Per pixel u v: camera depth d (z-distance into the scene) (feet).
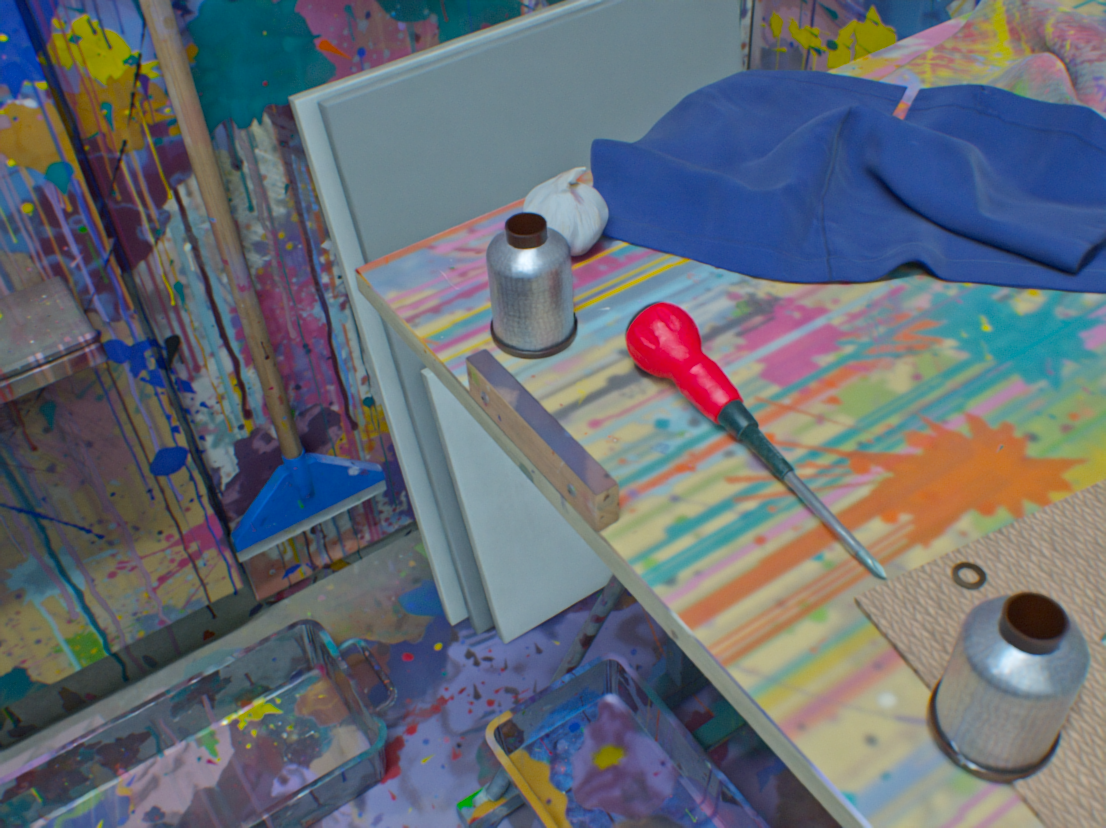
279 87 3.581
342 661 4.427
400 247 3.898
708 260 2.269
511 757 3.694
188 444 4.022
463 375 2.077
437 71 3.717
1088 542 1.724
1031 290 2.165
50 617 4.114
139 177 3.493
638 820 3.526
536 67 3.903
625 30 4.032
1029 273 2.188
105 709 4.670
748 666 1.617
